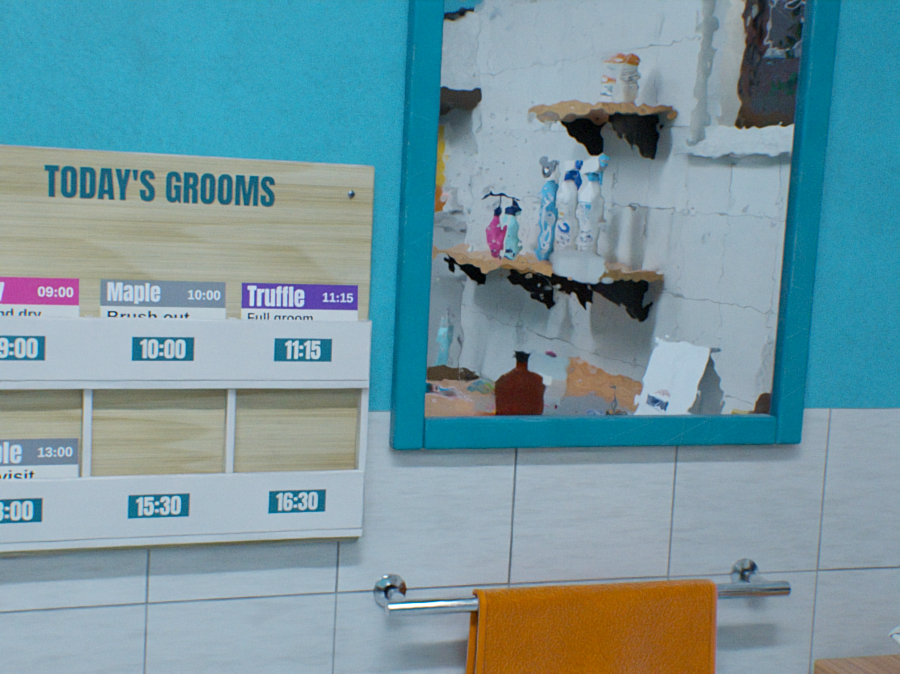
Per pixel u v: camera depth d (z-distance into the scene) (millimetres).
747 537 1618
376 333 1440
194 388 1352
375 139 1412
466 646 1523
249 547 1429
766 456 1611
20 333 1293
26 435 1331
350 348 1396
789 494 1628
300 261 1392
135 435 1364
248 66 1361
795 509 1634
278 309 1388
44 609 1371
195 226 1354
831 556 1658
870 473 1660
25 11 1291
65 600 1376
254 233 1373
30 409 1329
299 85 1380
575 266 1488
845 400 1635
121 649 1401
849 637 1682
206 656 1430
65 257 1320
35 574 1364
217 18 1346
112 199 1326
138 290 1343
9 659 1367
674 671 1529
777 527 1629
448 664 1519
